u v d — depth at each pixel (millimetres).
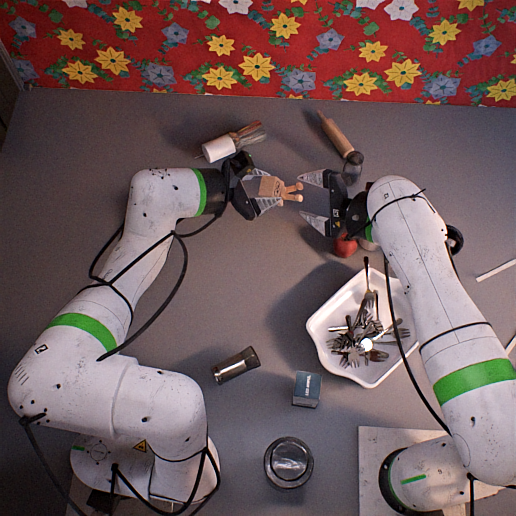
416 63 1733
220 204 1230
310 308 1588
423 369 1516
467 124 1856
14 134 1839
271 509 1373
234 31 1660
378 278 1578
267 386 1497
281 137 1834
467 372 850
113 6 1603
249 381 1503
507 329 1563
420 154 1806
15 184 1759
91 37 1710
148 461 1168
